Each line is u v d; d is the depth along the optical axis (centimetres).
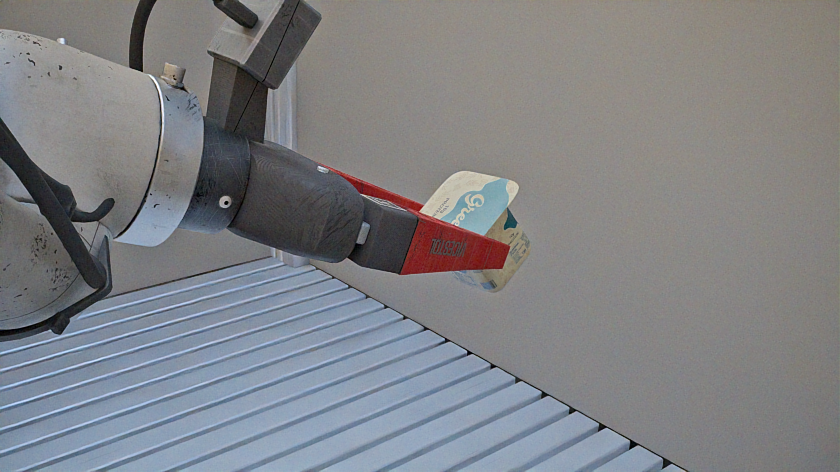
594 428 89.8
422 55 99.1
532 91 87.9
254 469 80.8
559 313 91.3
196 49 111.7
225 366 98.1
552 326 92.4
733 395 77.5
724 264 75.5
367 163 111.1
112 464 81.1
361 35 106.7
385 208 41.9
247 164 41.6
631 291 83.6
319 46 113.7
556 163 87.4
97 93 36.3
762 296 73.4
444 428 88.2
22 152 28.5
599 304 87.0
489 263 50.2
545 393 104.0
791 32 67.0
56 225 31.0
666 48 75.5
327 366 99.0
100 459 81.4
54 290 33.2
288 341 104.2
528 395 94.7
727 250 75.0
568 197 87.2
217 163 40.5
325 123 116.3
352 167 113.7
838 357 69.5
